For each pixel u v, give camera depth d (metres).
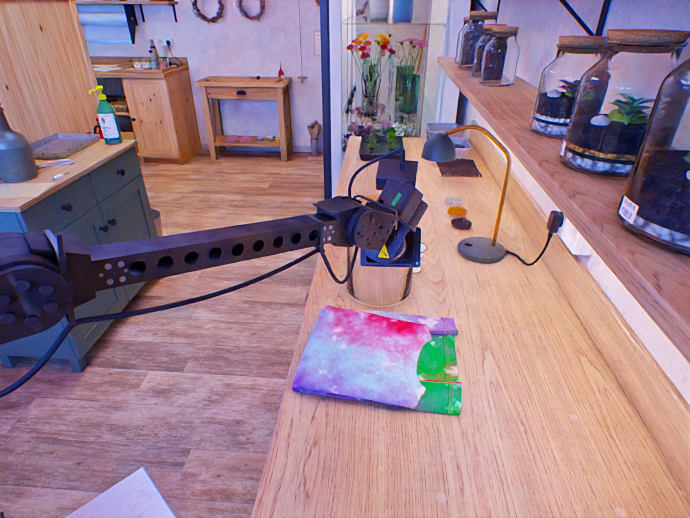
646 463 0.637
